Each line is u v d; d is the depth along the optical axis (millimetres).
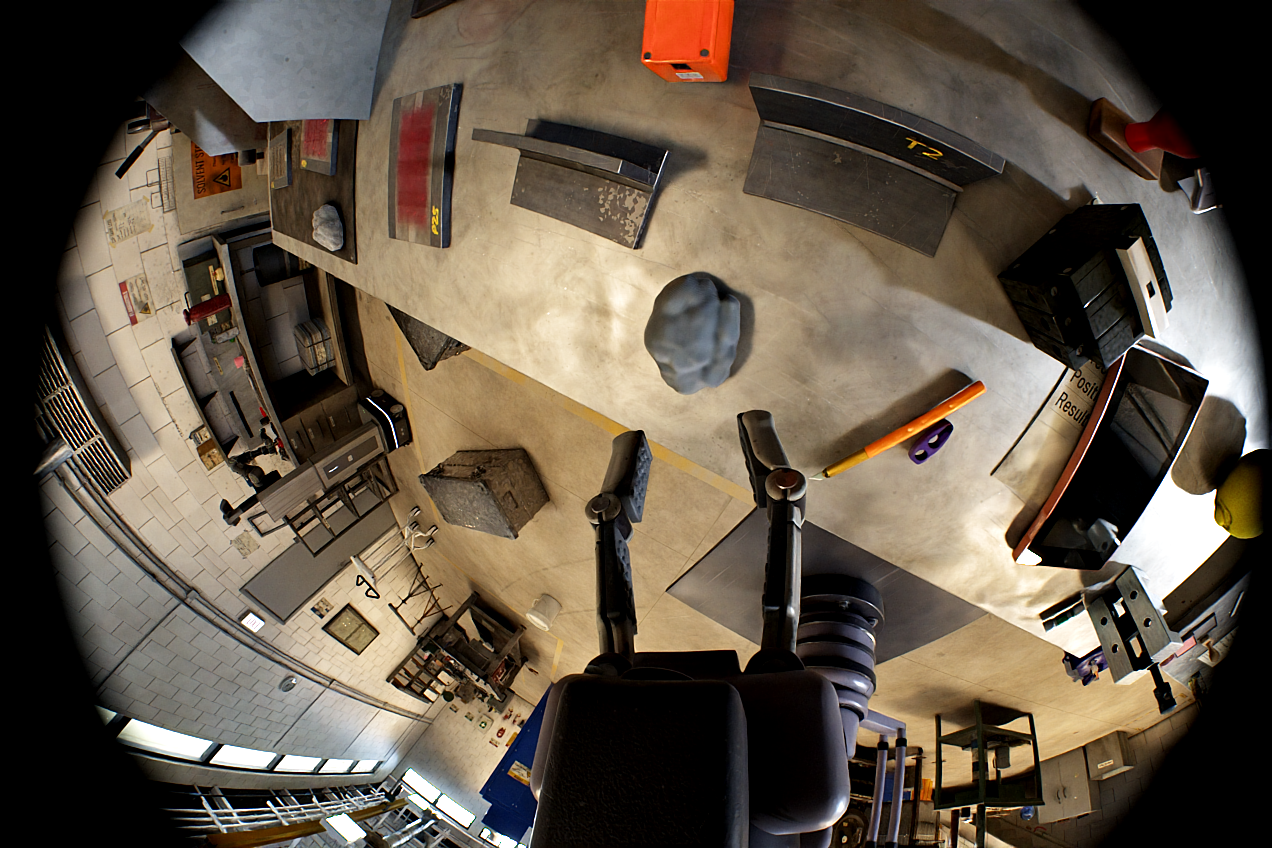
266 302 1579
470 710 8590
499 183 229
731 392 247
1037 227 106
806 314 198
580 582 2445
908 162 121
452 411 2014
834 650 432
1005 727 1488
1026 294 112
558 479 1882
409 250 305
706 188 182
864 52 102
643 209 197
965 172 97
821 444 237
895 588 495
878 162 131
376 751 5022
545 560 2498
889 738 2131
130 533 738
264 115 125
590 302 256
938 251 145
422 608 5499
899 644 557
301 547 2619
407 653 5437
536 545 2427
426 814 4361
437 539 3540
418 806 3925
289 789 2262
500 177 226
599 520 99
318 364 1907
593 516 100
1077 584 173
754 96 114
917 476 215
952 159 93
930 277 154
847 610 494
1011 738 1206
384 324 1906
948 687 1505
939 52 82
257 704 1971
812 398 223
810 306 195
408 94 204
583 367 290
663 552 1832
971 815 899
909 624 521
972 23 59
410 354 1925
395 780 5797
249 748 1679
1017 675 1216
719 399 254
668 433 289
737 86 141
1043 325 112
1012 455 172
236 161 718
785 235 180
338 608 3366
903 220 141
